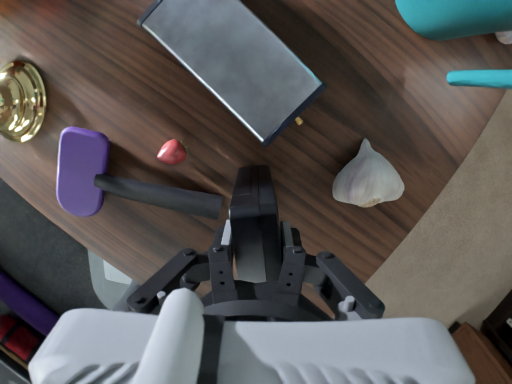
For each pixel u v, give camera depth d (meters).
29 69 0.263
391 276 1.134
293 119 0.256
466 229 1.076
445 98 0.274
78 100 0.281
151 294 0.140
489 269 1.135
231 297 0.131
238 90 0.251
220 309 0.102
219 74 0.247
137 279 0.338
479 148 0.981
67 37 0.262
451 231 1.078
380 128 0.285
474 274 1.140
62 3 0.251
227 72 0.247
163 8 0.231
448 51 0.261
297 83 0.248
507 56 0.257
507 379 0.747
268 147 0.293
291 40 0.264
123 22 0.259
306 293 0.339
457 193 1.033
